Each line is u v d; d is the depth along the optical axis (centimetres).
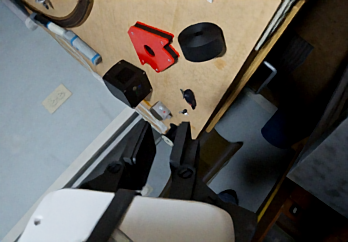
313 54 148.3
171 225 10.5
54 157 88.5
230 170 194.7
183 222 10.5
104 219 10.7
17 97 94.5
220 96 47.3
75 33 77.6
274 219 148.9
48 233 10.6
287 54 163.1
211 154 196.8
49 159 88.1
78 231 10.5
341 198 50.8
